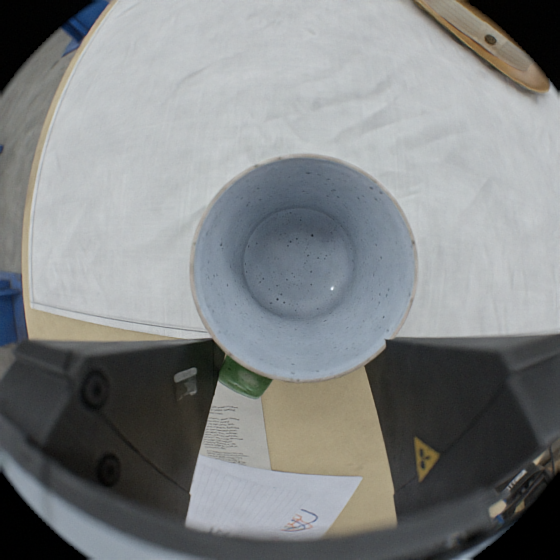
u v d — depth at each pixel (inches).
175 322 7.25
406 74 6.04
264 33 6.06
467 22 4.35
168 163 6.76
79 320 7.51
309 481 7.78
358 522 8.14
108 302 7.31
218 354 4.44
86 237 7.11
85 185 6.92
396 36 5.78
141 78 6.40
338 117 6.41
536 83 4.94
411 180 6.52
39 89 38.01
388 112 6.29
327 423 7.45
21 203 42.39
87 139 6.72
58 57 36.32
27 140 40.28
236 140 6.62
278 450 7.65
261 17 5.94
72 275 7.29
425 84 6.04
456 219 6.56
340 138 6.49
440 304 6.86
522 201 6.27
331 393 7.33
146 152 6.74
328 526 8.18
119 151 6.75
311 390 7.34
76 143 6.75
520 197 6.26
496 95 5.74
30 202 7.14
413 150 6.40
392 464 2.53
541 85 4.74
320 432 7.50
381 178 6.56
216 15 5.94
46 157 6.84
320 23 5.89
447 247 6.67
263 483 7.85
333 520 8.10
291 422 7.49
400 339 3.13
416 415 2.20
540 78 4.69
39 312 7.64
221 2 5.80
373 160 6.52
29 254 7.33
